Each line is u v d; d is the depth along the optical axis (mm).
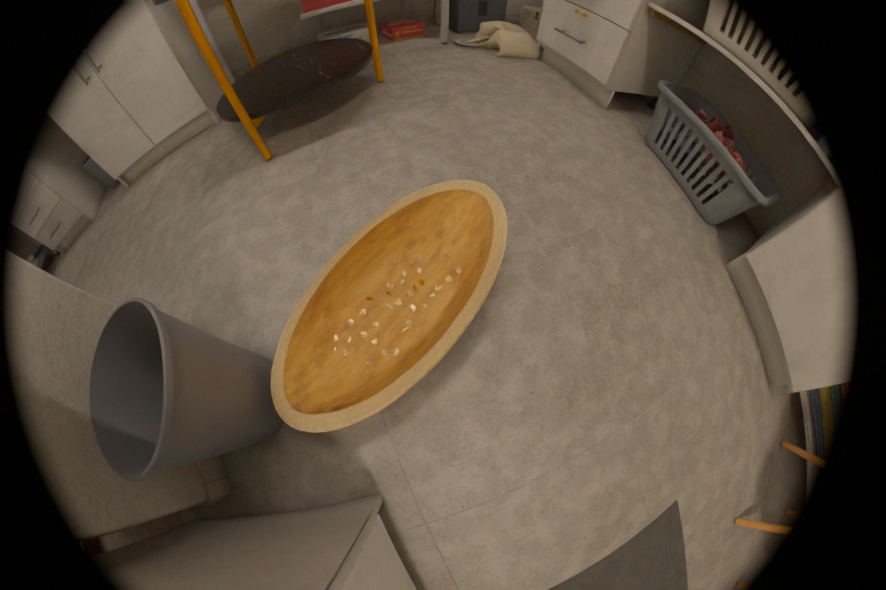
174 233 645
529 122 755
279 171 698
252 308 550
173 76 531
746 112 443
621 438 439
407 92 823
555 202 634
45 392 102
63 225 577
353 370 474
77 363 175
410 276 545
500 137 721
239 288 568
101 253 656
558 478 423
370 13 575
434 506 415
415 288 522
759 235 614
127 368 252
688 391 458
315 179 675
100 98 352
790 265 301
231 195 678
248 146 762
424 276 544
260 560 202
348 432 464
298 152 723
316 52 700
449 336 422
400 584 247
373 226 488
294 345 428
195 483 329
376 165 683
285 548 238
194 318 544
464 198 522
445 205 531
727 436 401
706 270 567
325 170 685
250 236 619
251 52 660
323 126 765
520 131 734
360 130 744
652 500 379
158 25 313
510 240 594
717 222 591
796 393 388
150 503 208
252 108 571
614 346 507
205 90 723
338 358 481
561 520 390
